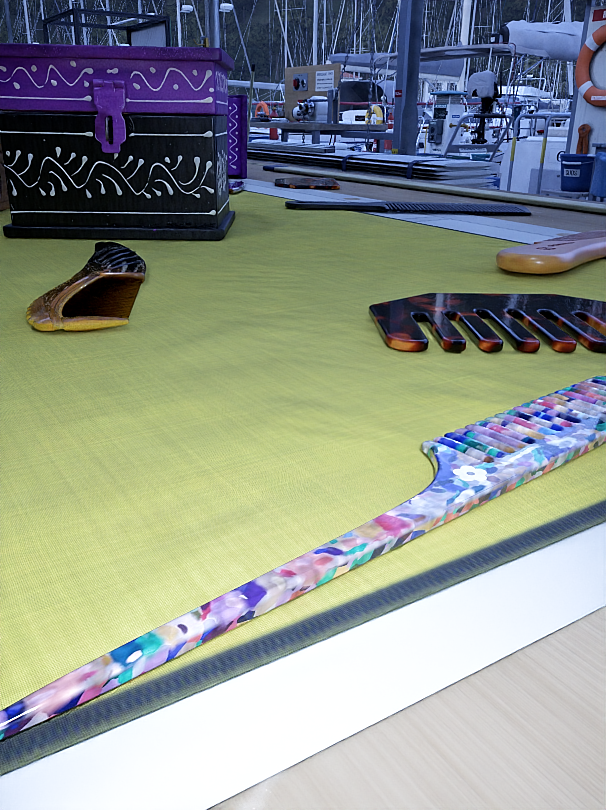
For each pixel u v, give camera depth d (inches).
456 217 23.85
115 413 7.72
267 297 12.75
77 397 8.14
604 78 276.88
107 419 7.57
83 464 6.59
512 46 410.07
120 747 3.72
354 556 5.02
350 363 9.41
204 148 17.59
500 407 8.05
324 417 7.71
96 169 17.74
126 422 7.50
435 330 10.40
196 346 9.99
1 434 7.18
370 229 20.65
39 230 18.11
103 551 5.29
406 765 3.66
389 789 3.53
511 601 4.90
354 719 3.92
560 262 14.32
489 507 5.98
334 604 4.76
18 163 17.67
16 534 5.48
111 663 3.97
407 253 17.10
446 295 12.32
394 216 23.84
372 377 8.92
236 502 5.99
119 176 17.81
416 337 9.93
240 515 5.80
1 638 4.40
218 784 3.52
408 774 3.61
